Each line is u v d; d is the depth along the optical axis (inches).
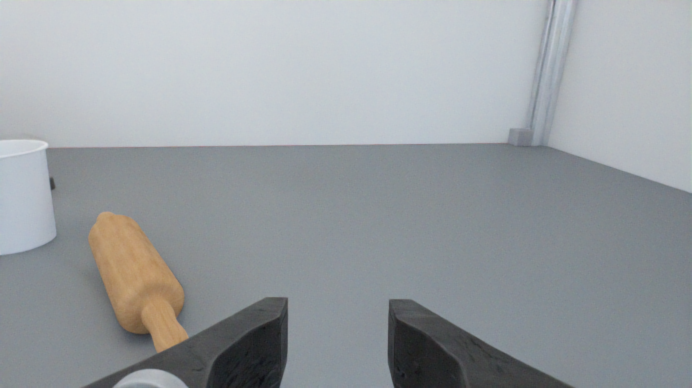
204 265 13.37
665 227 17.52
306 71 30.43
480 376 3.55
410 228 16.75
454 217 18.06
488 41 31.93
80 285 12.04
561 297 12.04
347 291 12.08
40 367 8.87
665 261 14.44
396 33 30.54
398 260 14.03
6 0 25.80
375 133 33.08
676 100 23.08
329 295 11.85
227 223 16.80
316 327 10.42
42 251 14.04
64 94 28.27
